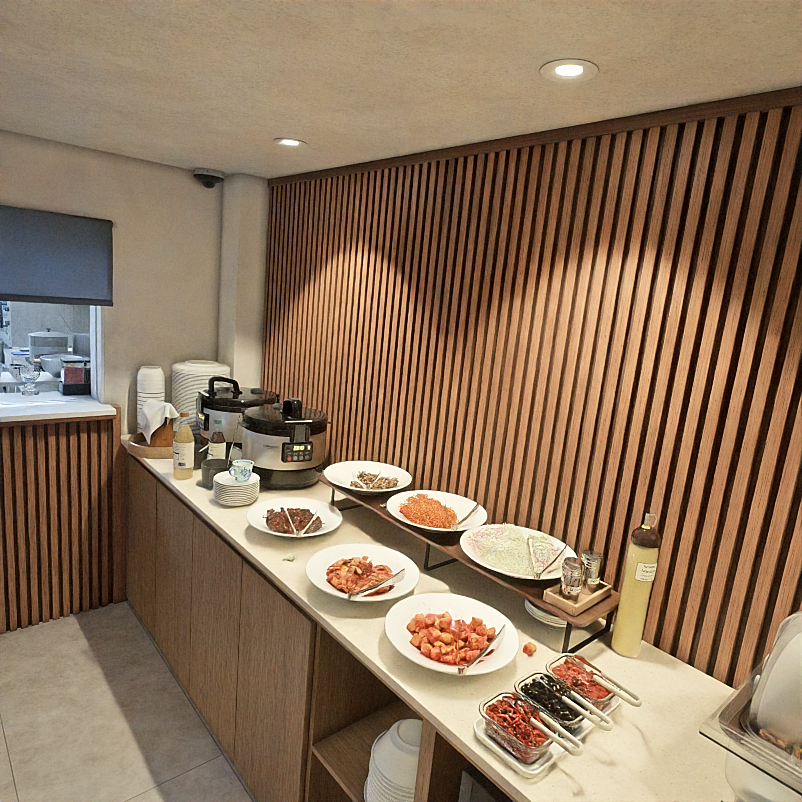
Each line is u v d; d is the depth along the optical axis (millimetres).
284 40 1162
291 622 1612
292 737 1646
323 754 1574
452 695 1197
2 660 2422
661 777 1036
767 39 972
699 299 1317
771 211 1198
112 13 1112
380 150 2007
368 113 1595
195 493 2155
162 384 2762
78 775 1915
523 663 1326
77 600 2776
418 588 1617
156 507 2478
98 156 2498
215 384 2779
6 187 2311
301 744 1608
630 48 1053
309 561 1597
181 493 2157
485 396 1825
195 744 2086
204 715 2175
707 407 1332
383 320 2199
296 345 2711
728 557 1301
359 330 2312
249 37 1164
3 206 2272
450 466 1978
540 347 1668
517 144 1671
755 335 1234
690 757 1090
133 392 2802
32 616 2658
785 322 1201
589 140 1502
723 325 1296
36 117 2003
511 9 953
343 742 1622
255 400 2527
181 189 2751
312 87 1426
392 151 2005
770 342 1213
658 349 1408
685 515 1384
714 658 1352
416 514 1749
